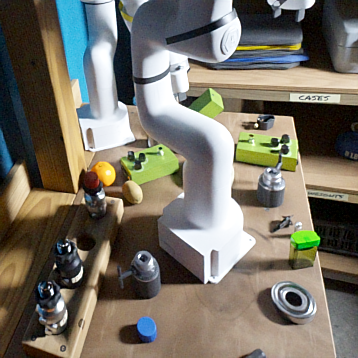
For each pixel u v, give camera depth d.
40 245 0.824
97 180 0.776
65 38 1.198
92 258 0.733
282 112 1.611
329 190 1.259
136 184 0.868
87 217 0.818
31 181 1.023
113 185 0.937
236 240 0.695
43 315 0.604
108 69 0.978
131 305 0.684
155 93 0.684
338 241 1.429
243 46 1.207
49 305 0.590
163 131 0.677
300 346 0.590
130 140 1.064
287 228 0.762
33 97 0.829
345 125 1.484
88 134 1.044
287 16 1.309
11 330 0.684
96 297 0.697
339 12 1.184
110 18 1.042
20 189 0.926
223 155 0.617
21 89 0.830
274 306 0.639
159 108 0.693
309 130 1.492
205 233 0.696
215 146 0.614
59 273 0.672
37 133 0.880
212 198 0.662
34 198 0.945
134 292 0.703
